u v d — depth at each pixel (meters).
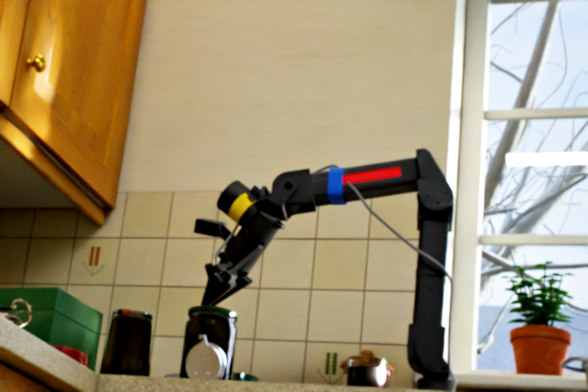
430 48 2.487
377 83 2.499
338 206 2.422
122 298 2.509
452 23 2.491
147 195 2.576
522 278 2.261
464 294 2.447
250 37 2.640
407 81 2.478
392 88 2.484
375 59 2.520
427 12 2.519
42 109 2.248
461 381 2.198
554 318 2.230
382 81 2.497
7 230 2.662
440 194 1.939
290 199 1.998
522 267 2.268
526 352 2.204
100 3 2.504
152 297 2.487
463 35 2.624
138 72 2.705
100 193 2.510
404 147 2.429
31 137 2.248
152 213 2.557
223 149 2.564
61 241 2.607
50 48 2.284
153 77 2.687
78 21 2.400
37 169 2.293
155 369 2.429
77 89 2.399
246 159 2.537
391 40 2.523
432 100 2.445
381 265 2.349
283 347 2.356
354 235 2.389
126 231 2.562
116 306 2.507
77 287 2.554
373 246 2.368
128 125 2.664
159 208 2.556
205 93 2.628
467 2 2.676
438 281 1.907
